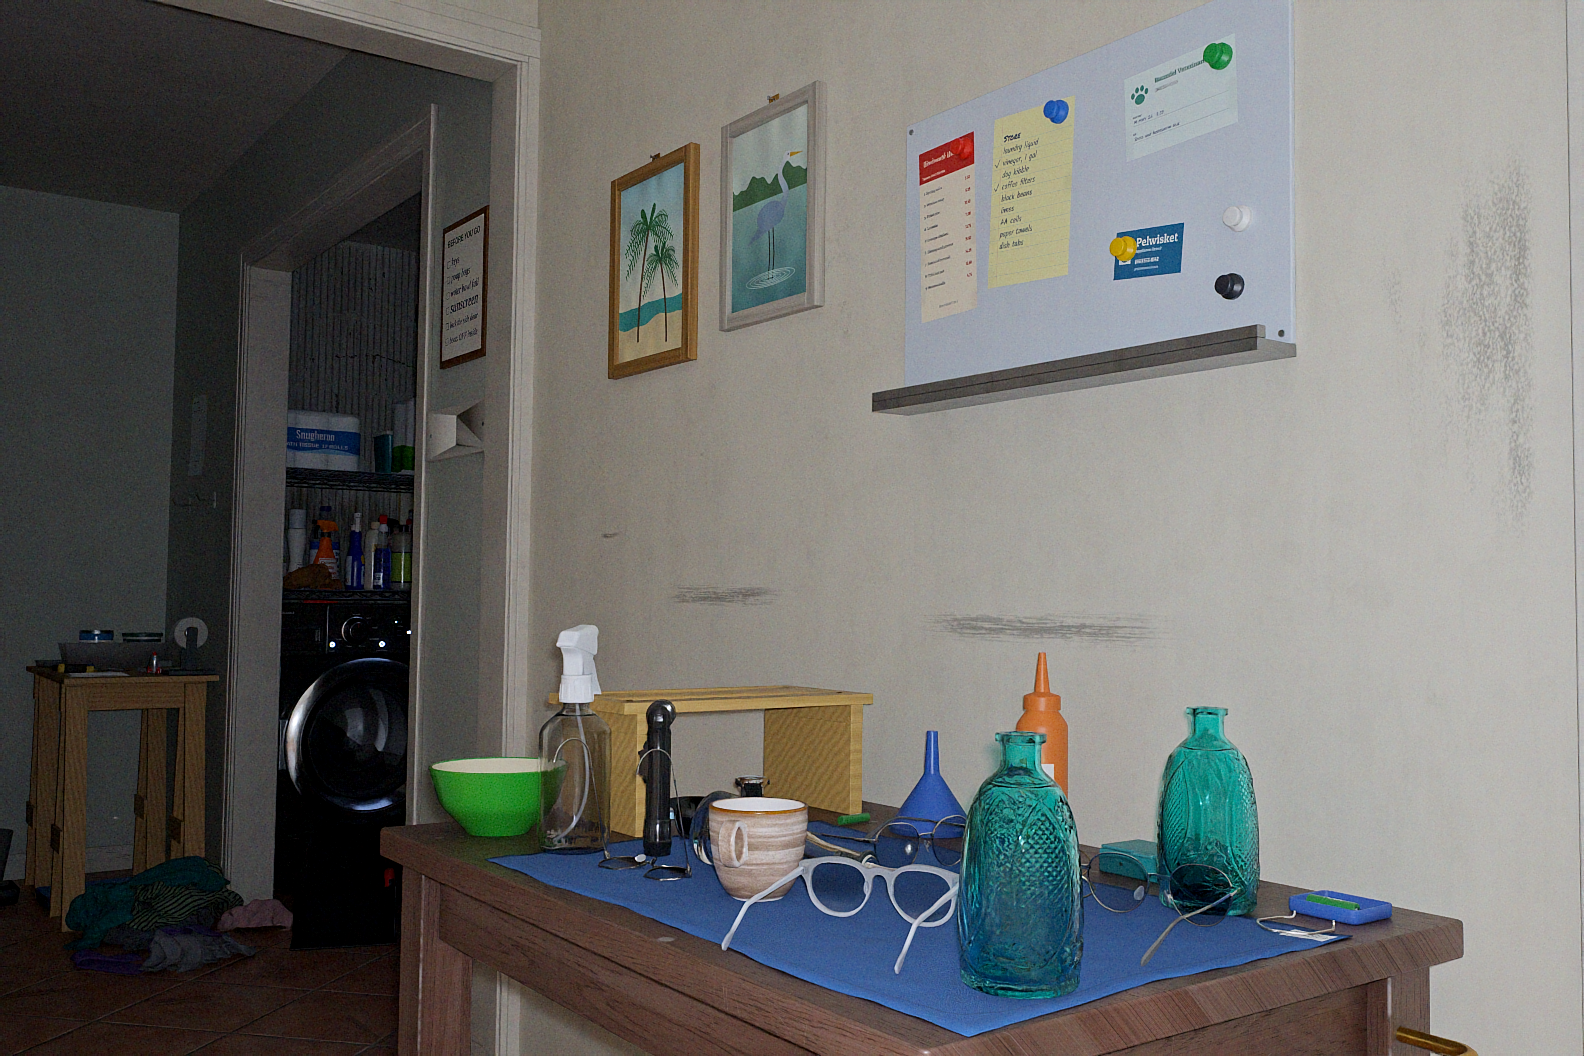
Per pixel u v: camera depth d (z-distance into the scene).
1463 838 1.159
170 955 3.654
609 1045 2.319
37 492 4.934
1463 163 1.181
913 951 1.003
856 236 1.860
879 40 1.836
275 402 4.410
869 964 0.963
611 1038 2.314
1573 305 1.086
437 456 2.993
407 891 1.491
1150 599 1.435
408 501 5.726
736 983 0.941
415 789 3.031
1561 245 1.113
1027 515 1.582
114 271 5.106
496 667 2.650
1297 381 1.304
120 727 5.066
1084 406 1.519
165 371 5.197
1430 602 1.190
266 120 4.192
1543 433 1.119
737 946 1.008
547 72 2.663
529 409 2.655
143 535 5.133
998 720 1.607
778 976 0.936
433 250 3.097
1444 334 1.189
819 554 1.899
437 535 3.024
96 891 3.958
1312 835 1.273
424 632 3.055
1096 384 1.485
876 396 1.717
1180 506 1.408
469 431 2.856
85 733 4.233
